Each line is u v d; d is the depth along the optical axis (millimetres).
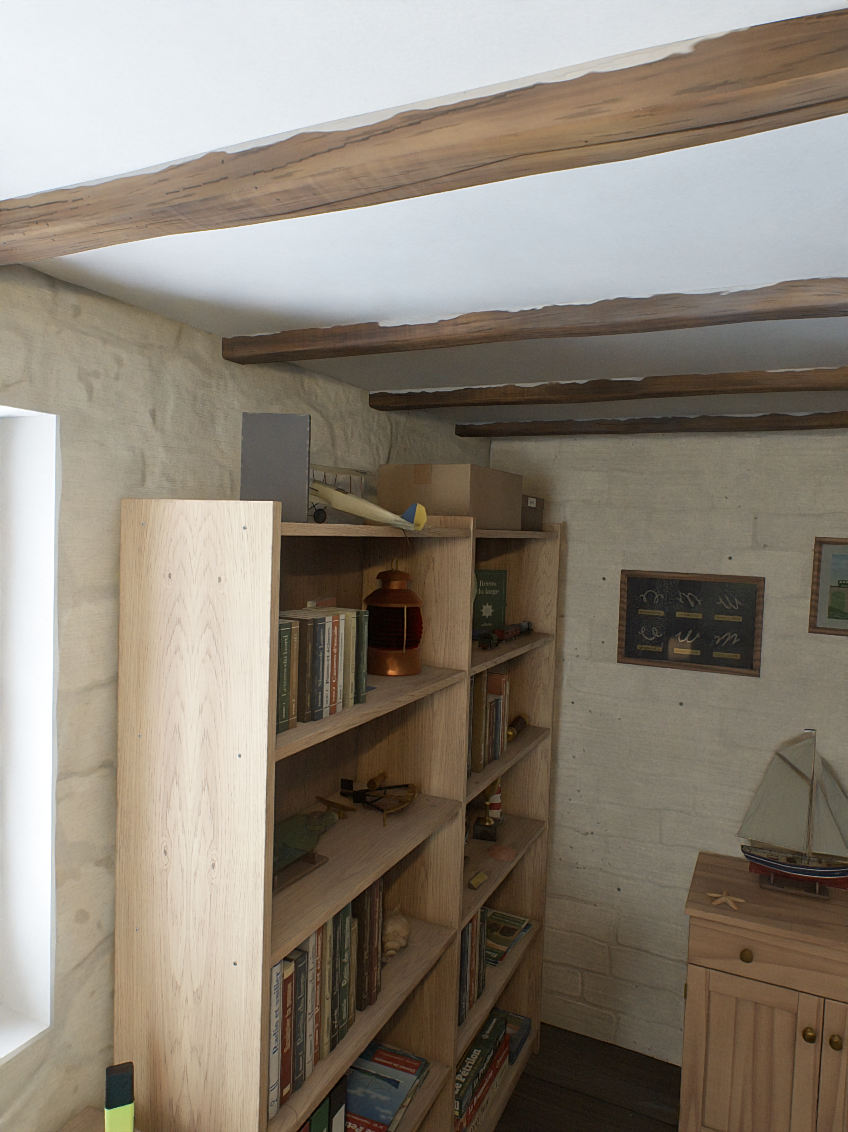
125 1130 1125
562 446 2688
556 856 2730
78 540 1173
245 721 1124
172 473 1348
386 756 1922
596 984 2687
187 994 1186
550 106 575
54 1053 1177
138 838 1222
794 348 1381
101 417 1202
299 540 1674
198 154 723
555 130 581
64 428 1142
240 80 600
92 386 1182
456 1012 1867
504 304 1175
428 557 1858
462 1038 1970
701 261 962
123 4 515
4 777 1208
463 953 2017
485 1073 2168
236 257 1005
